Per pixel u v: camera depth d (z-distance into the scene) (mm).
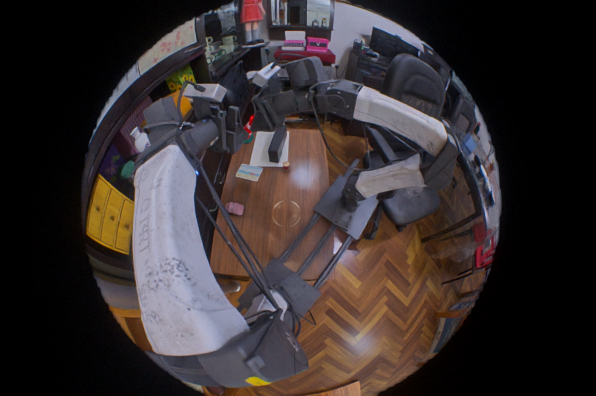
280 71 987
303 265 492
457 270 898
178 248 80
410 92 451
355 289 948
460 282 828
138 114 309
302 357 96
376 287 944
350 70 1122
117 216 207
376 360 662
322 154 709
